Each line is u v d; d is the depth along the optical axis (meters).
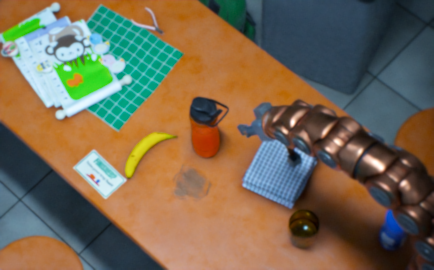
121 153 2.643
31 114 2.718
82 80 2.738
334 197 2.539
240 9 3.269
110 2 2.856
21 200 3.431
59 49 2.788
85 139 2.671
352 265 2.457
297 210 2.532
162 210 2.562
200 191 2.576
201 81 2.718
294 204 2.540
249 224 2.526
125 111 2.696
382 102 3.480
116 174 2.617
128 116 2.688
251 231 2.517
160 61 2.755
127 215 2.565
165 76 2.733
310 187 2.556
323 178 2.564
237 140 2.632
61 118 2.682
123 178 2.611
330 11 3.094
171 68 2.743
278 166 2.515
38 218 3.396
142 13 2.831
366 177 1.808
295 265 2.469
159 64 2.751
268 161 2.523
